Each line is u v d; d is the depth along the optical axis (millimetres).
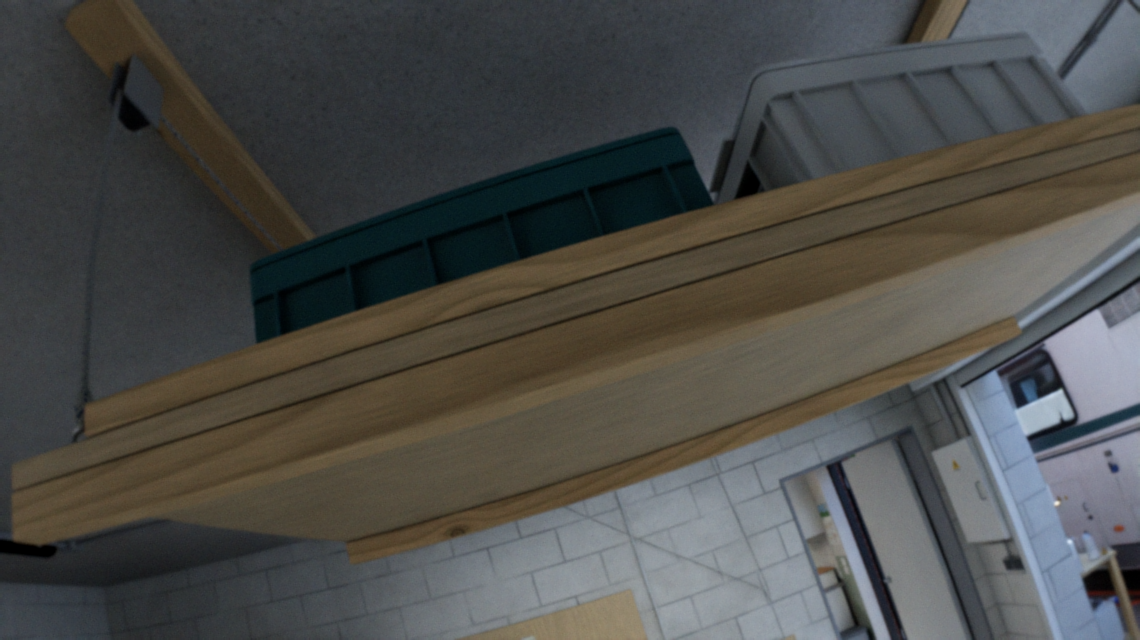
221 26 489
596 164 481
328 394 283
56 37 410
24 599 2393
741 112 573
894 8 750
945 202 315
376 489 512
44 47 411
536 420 454
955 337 819
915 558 3536
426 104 690
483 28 613
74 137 515
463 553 3200
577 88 748
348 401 281
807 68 522
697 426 723
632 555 3176
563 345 289
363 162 743
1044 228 312
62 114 483
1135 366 3054
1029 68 548
